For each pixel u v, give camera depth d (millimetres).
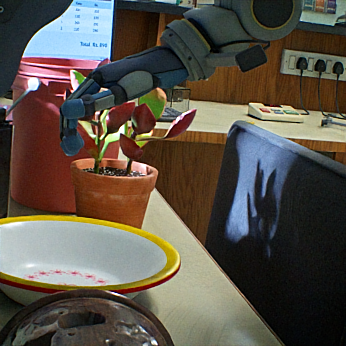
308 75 2572
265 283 905
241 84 2557
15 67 287
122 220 854
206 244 1104
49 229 784
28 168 978
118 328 383
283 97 2604
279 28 691
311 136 1971
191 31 681
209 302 727
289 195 862
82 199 856
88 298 410
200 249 895
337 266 751
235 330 665
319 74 2563
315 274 786
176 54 686
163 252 728
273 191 910
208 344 630
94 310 395
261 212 935
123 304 417
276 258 888
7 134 877
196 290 757
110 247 777
